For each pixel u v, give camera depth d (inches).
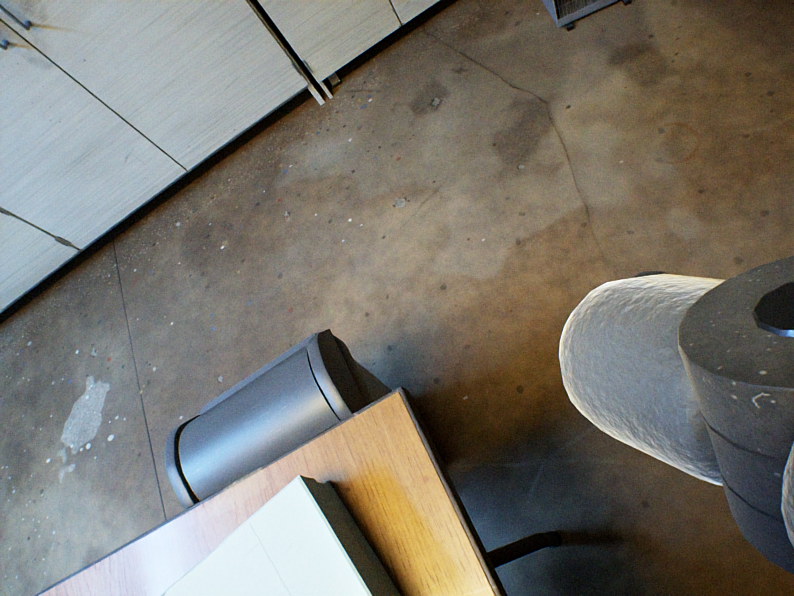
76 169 62.03
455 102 60.83
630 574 38.38
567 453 43.12
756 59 48.76
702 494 38.44
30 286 72.78
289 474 19.22
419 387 50.13
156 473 58.28
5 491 66.61
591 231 49.10
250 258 64.26
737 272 42.94
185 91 59.92
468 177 56.44
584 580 39.38
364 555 16.49
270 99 64.99
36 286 77.10
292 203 64.86
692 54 51.53
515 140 55.86
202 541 19.59
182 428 36.12
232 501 19.72
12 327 78.47
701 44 51.53
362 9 60.26
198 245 68.66
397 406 18.58
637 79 52.90
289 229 63.51
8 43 48.89
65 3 48.31
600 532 40.15
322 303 57.81
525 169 54.15
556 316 47.55
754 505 2.01
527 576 40.96
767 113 46.56
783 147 44.98
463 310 51.22
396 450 18.02
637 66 53.43
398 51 67.48
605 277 47.08
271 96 64.72
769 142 45.60
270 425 32.14
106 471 61.15
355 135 64.94
